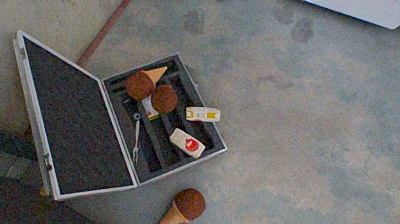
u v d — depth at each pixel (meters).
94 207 0.698
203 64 0.866
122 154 0.691
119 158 0.672
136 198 0.705
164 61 0.807
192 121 0.778
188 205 0.616
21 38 0.497
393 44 0.882
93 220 0.686
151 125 0.727
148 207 0.695
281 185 0.711
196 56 0.878
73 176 0.452
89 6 0.798
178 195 0.654
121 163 0.667
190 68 0.860
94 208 0.697
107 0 0.875
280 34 0.907
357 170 0.722
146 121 0.731
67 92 0.579
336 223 0.672
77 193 0.427
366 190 0.702
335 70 0.847
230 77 0.844
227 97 0.817
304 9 0.949
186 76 0.785
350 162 0.731
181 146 0.665
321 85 0.827
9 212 0.399
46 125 0.456
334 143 0.753
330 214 0.680
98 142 0.602
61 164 0.436
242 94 0.820
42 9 0.632
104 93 0.763
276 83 0.833
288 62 0.862
